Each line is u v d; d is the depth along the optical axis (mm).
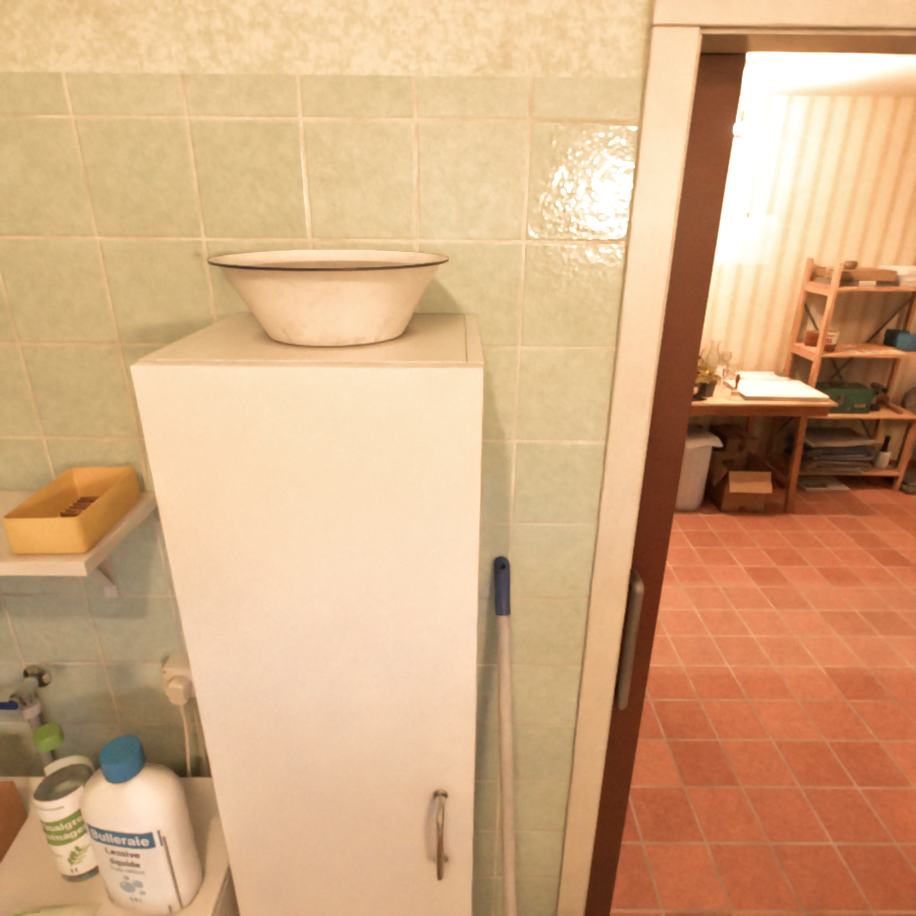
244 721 765
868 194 3957
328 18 759
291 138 805
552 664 1136
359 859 863
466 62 777
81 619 1097
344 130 801
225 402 607
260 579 685
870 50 833
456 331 760
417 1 753
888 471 4287
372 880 880
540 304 886
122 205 835
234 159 814
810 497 4208
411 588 690
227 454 628
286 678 739
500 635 1041
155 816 843
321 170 819
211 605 699
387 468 634
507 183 825
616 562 1038
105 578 1036
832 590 3180
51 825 903
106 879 902
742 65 873
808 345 4165
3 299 883
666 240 842
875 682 2562
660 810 2008
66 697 1166
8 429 959
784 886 1786
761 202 3975
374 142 806
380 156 813
